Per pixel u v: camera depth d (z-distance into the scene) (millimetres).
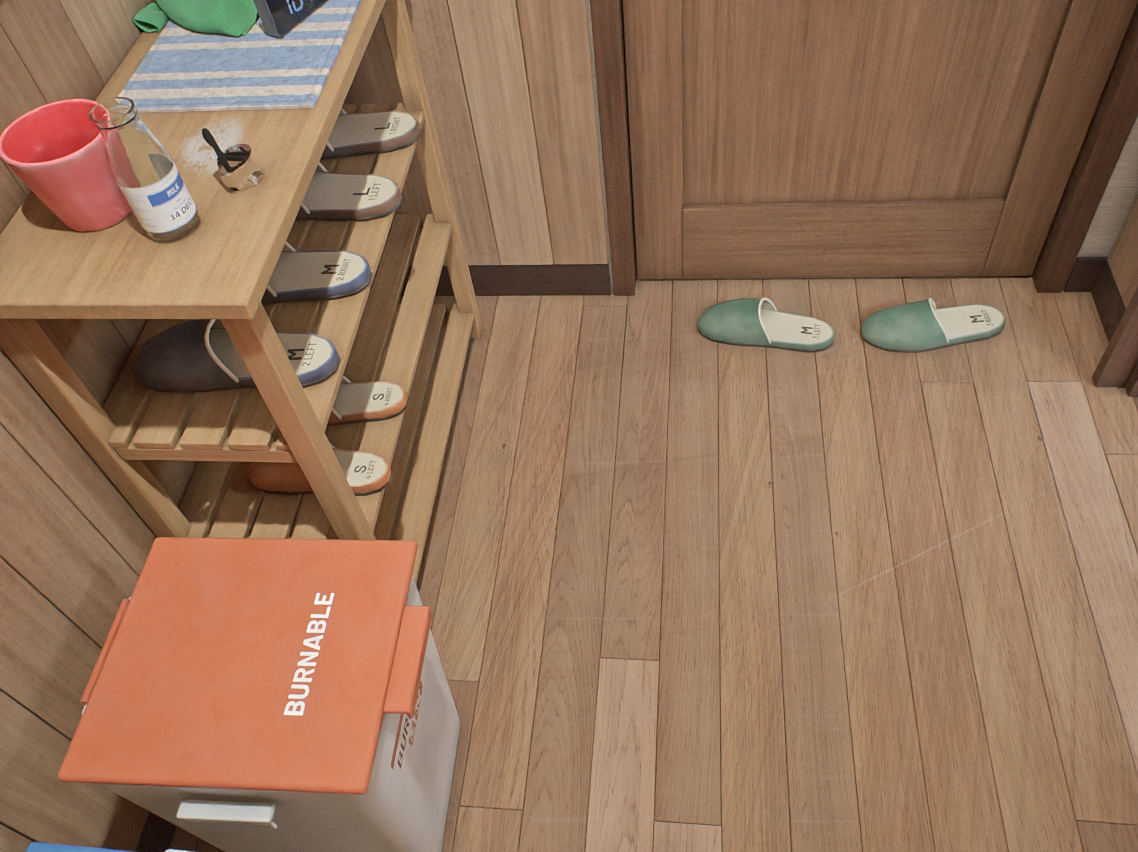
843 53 1547
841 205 1768
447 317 1875
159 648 1035
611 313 1917
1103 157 1594
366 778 924
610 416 1749
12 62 1016
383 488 1318
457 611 1526
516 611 1516
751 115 1650
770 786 1310
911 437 1653
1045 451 1608
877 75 1571
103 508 1175
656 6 1502
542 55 1545
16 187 1022
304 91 1106
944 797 1279
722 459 1663
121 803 1224
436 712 1239
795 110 1635
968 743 1320
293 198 991
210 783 936
